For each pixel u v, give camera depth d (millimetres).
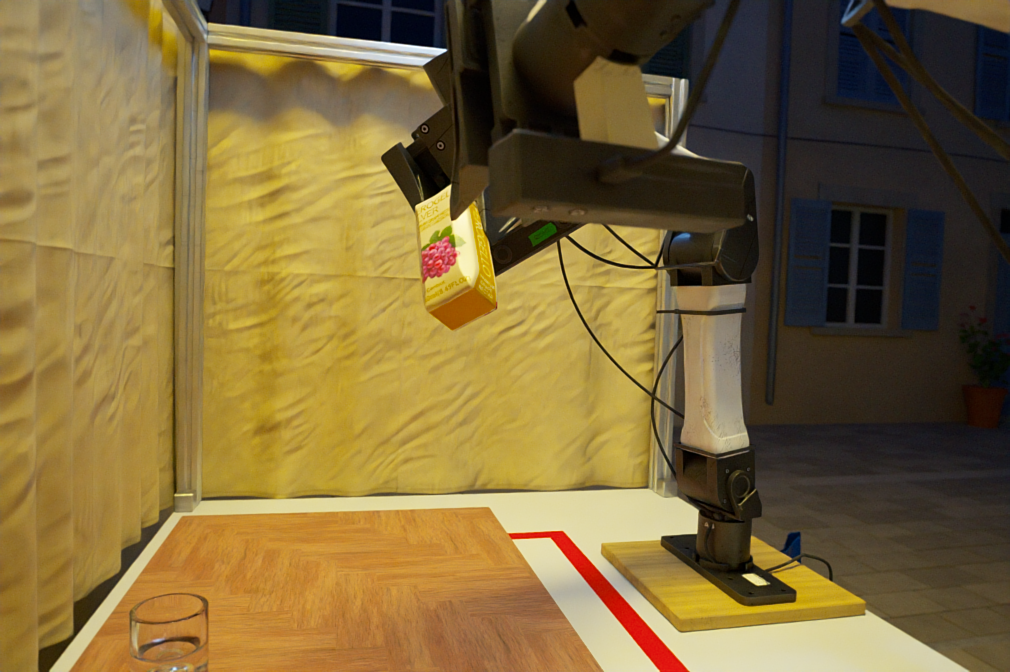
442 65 601
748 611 718
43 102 591
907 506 4136
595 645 667
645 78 1185
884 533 3603
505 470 1223
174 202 1043
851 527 3697
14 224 532
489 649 648
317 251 1118
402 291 1159
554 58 324
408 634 671
